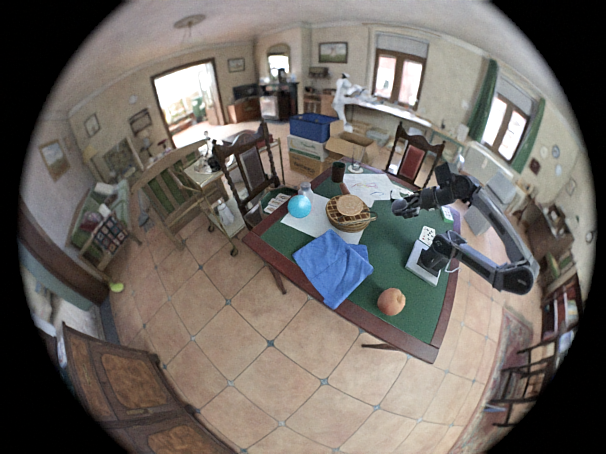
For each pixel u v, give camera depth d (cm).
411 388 60.9
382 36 155.9
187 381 62.4
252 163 93.0
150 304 97.2
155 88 180.9
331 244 55.0
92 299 64.0
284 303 110.7
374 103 259.8
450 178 33.0
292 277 49.4
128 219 132.8
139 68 109.7
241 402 60.4
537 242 90.3
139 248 135.7
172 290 109.9
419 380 63.6
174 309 99.3
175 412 31.5
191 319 96.5
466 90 128.0
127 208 145.4
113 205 127.4
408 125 259.9
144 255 130.2
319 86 312.4
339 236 55.6
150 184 89.8
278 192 113.5
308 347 90.3
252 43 276.4
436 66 135.8
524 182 119.4
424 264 47.1
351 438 40.7
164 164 90.1
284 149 262.4
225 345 87.6
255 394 66.1
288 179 204.1
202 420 41.9
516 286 12.4
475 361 55.9
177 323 92.1
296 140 176.6
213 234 150.4
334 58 237.5
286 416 56.1
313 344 91.7
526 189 111.9
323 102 301.1
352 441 38.5
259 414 55.6
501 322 67.3
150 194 91.9
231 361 80.4
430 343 32.4
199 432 27.5
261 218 99.7
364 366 79.0
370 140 157.4
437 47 103.9
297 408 60.8
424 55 141.1
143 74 130.4
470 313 87.1
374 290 45.9
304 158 189.4
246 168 91.1
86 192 101.3
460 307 93.5
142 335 76.0
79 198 82.8
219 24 111.5
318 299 45.1
